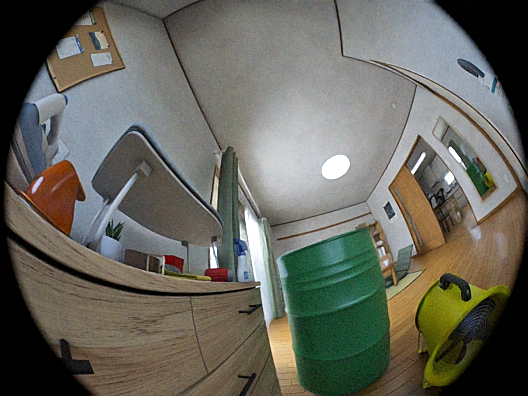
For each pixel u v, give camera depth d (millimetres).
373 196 3344
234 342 166
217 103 1172
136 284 67
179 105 758
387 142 1797
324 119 1499
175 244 601
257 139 1694
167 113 622
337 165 2118
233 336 177
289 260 577
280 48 696
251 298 368
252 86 1076
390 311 563
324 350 253
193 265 692
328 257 465
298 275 508
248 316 290
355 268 406
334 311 337
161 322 70
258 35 544
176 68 590
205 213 346
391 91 894
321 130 1652
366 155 2106
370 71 750
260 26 445
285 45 662
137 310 52
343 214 3821
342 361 176
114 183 175
